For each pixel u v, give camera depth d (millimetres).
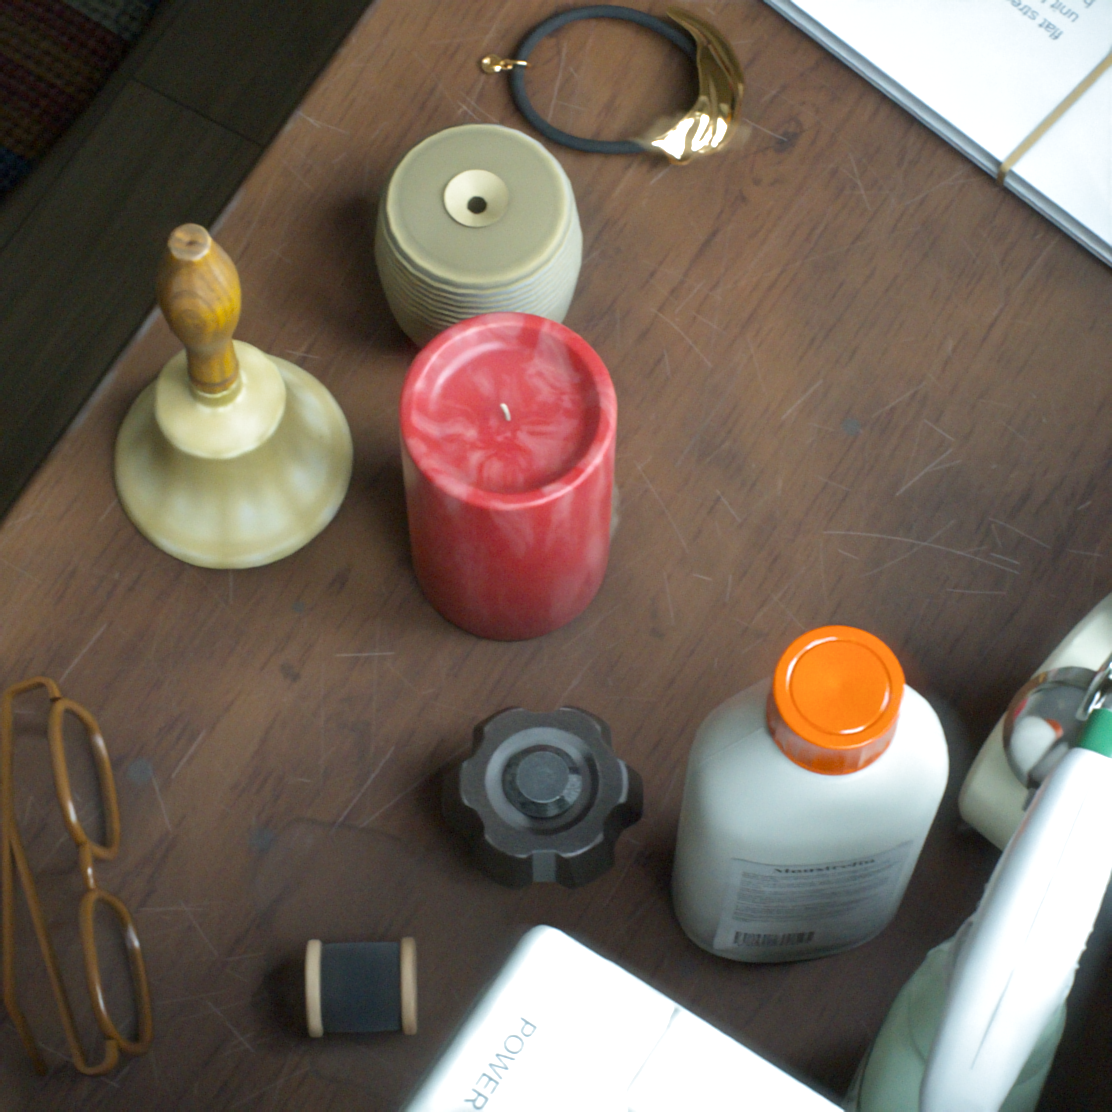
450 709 1055
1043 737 924
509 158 1058
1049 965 779
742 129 1141
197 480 1048
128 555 1076
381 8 1160
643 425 1096
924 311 1113
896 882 960
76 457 1090
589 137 1139
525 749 998
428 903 1030
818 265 1120
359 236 1124
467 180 1055
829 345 1108
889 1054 885
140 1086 1006
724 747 886
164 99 2131
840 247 1123
